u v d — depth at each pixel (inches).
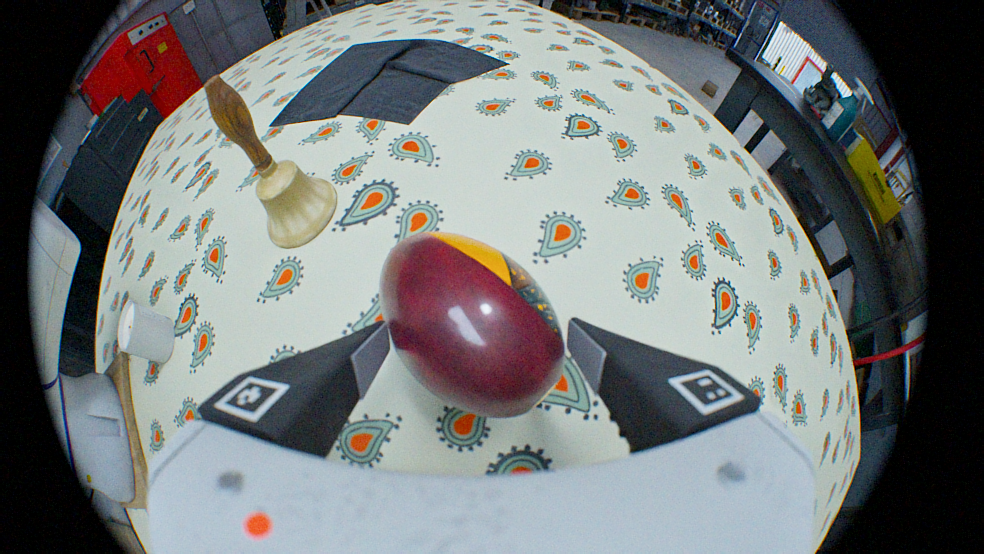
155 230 9.03
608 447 6.35
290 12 36.40
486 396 4.32
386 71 13.30
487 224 9.01
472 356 4.25
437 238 5.65
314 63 14.98
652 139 11.47
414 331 4.62
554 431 6.59
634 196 9.78
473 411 4.68
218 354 6.88
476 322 4.33
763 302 8.09
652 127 11.94
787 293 8.28
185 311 7.36
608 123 11.65
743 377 6.89
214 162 10.85
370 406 6.74
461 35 15.91
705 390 2.20
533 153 10.41
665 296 8.16
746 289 8.32
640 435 2.46
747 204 10.33
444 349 4.35
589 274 8.41
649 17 106.02
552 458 6.29
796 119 8.62
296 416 2.17
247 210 9.28
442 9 19.76
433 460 6.24
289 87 13.57
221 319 7.39
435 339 4.41
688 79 78.55
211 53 48.86
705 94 74.60
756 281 8.49
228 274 8.10
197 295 7.68
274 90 13.68
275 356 7.08
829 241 49.42
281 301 7.79
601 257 8.65
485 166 10.04
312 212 8.41
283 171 7.11
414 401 6.86
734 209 10.05
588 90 12.91
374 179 9.75
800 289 8.39
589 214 9.31
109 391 3.81
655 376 2.71
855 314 32.68
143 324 5.11
